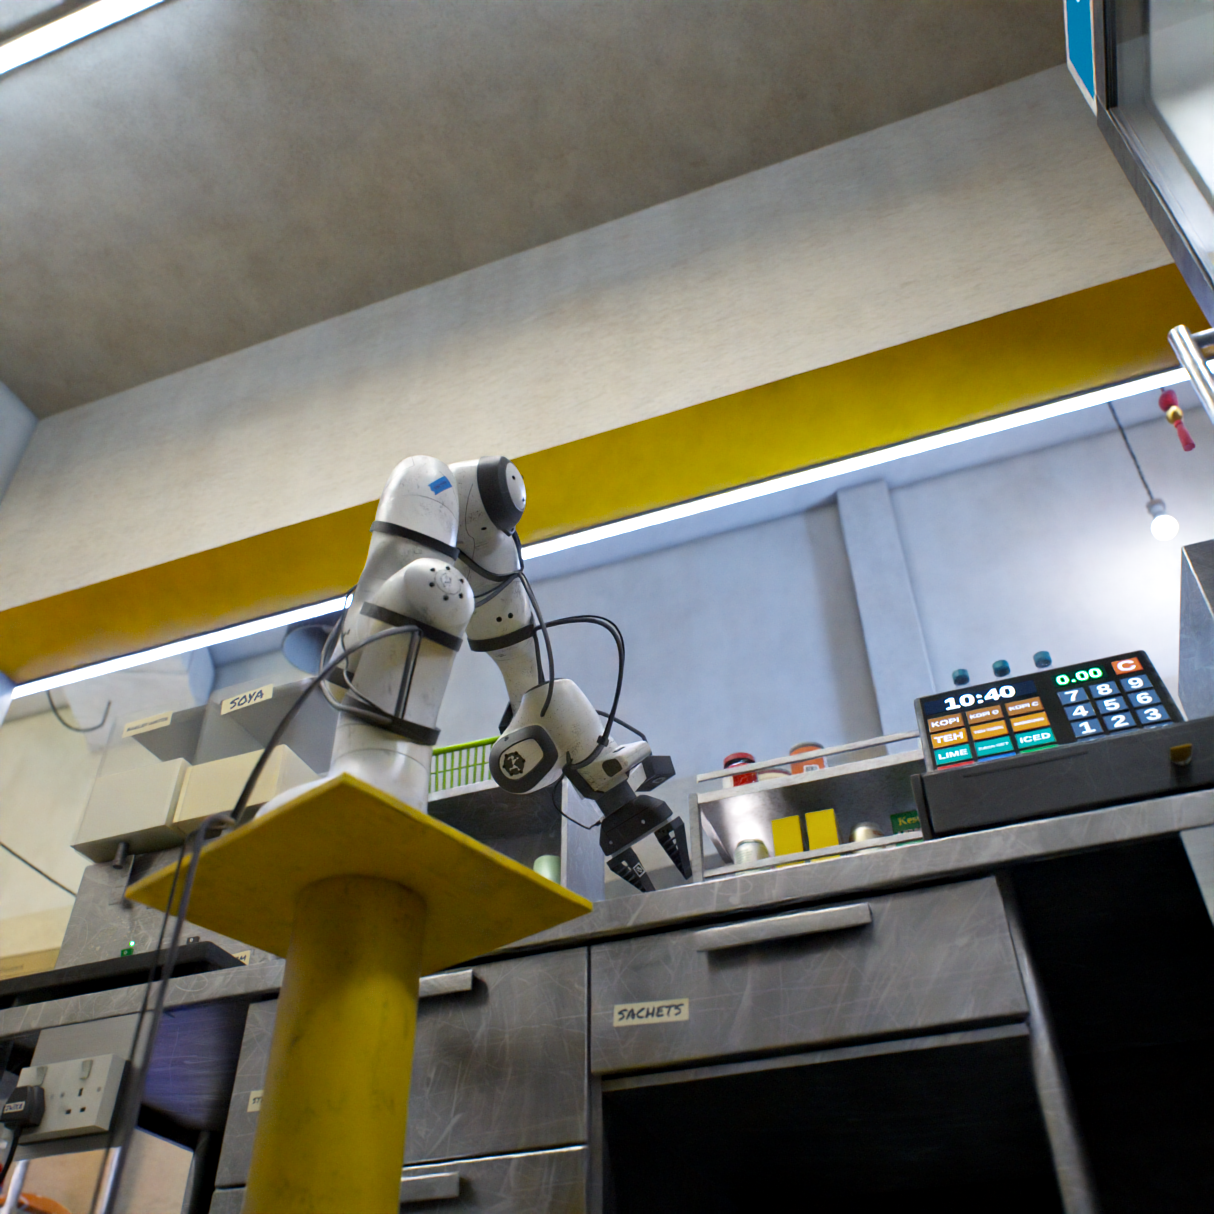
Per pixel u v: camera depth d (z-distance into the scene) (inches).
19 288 126.33
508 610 66.00
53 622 119.35
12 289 126.42
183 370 135.10
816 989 48.92
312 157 115.10
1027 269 93.44
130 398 135.63
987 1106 52.65
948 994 46.86
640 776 67.31
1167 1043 69.11
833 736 160.48
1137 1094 67.98
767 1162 59.44
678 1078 49.46
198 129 112.72
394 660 50.66
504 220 120.75
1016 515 172.16
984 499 176.17
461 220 120.68
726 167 116.50
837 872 50.93
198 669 204.93
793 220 109.25
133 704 204.31
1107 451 173.27
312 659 165.83
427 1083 52.75
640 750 64.09
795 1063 48.08
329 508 108.08
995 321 91.98
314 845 42.30
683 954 52.06
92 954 70.71
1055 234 94.78
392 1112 39.90
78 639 121.56
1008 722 61.58
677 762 167.24
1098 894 53.57
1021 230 96.60
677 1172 57.68
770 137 114.12
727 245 110.67
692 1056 49.10
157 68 108.12
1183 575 67.16
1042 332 92.86
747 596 181.47
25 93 109.77
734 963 50.93
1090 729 58.61
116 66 107.93
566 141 114.16
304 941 42.93
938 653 162.50
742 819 89.12
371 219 120.46
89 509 123.68
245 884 44.62
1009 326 92.37
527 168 116.31
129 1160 159.97
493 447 104.68
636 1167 52.28
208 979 59.86
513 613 66.19
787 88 110.36
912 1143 57.11
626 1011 51.36
